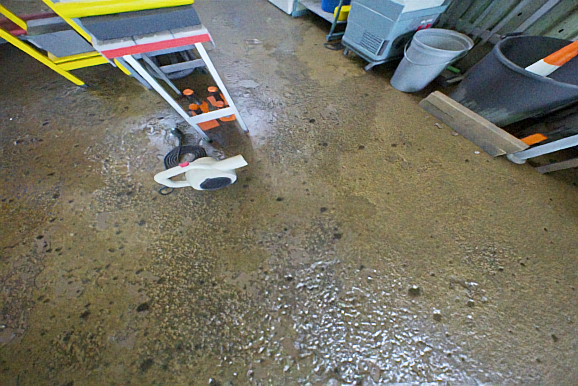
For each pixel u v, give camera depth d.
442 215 0.628
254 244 0.570
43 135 0.774
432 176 0.705
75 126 0.802
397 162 0.736
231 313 0.482
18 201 0.627
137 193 0.649
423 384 0.423
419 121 0.855
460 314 0.492
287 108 0.885
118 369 0.427
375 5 0.777
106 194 0.647
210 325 0.470
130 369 0.428
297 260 0.549
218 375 0.425
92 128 0.799
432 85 0.996
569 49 0.568
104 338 0.453
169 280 0.518
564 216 0.633
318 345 0.455
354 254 0.561
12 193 0.642
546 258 0.564
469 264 0.552
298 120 0.845
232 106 0.642
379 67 1.076
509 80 0.612
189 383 0.417
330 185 0.679
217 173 0.528
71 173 0.685
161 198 0.641
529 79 0.574
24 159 0.712
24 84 0.941
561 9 0.665
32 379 0.416
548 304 0.504
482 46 0.893
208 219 0.606
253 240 0.576
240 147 0.761
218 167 0.532
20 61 1.043
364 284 0.520
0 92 0.907
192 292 0.505
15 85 0.936
